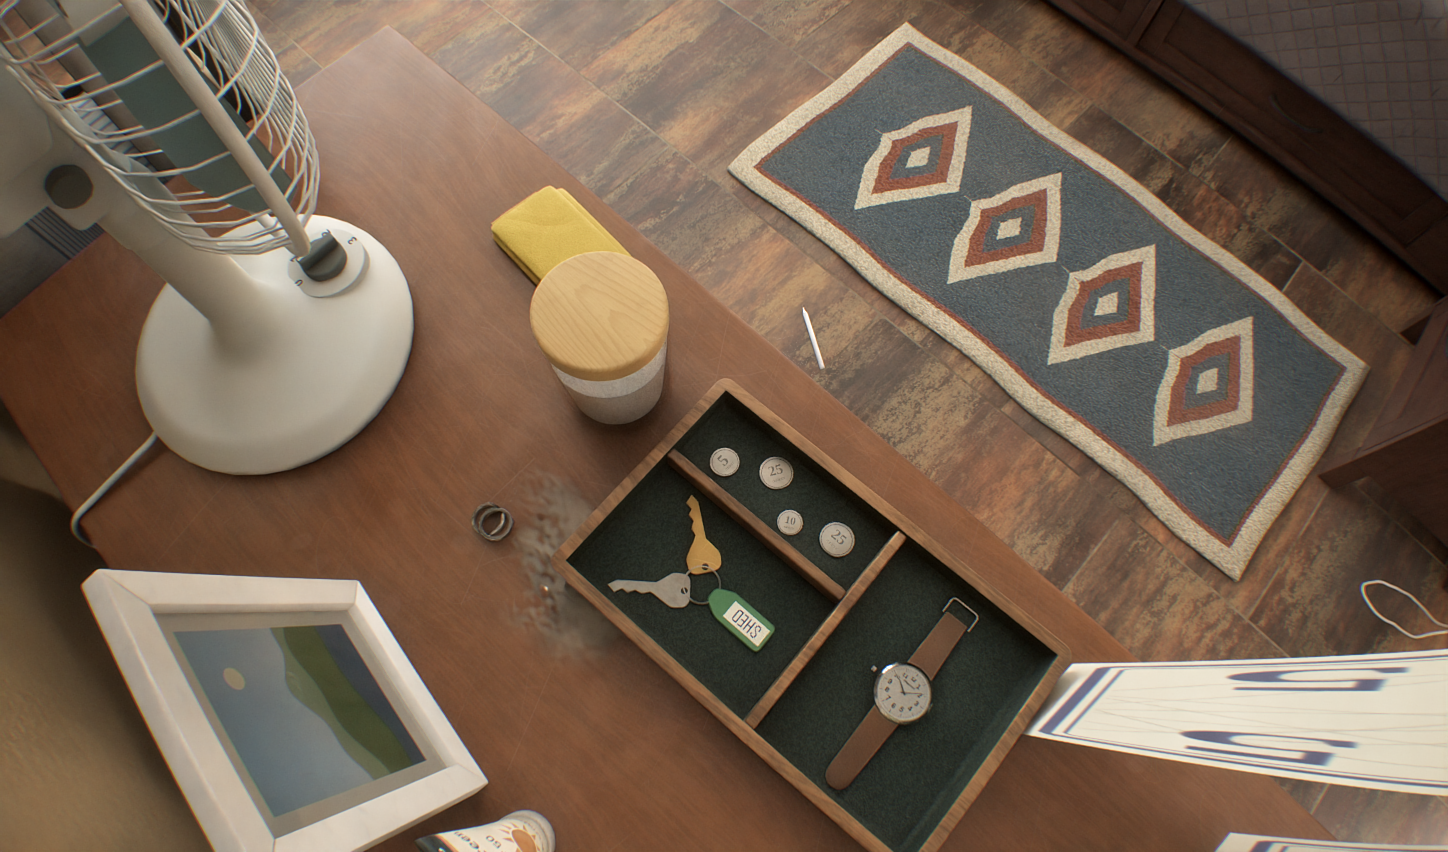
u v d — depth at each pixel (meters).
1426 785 0.211
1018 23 1.879
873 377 1.541
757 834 0.491
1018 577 0.551
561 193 0.643
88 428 0.576
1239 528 1.437
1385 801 1.271
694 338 0.611
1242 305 1.606
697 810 0.496
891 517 0.532
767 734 0.505
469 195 0.653
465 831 0.404
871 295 1.604
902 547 0.548
